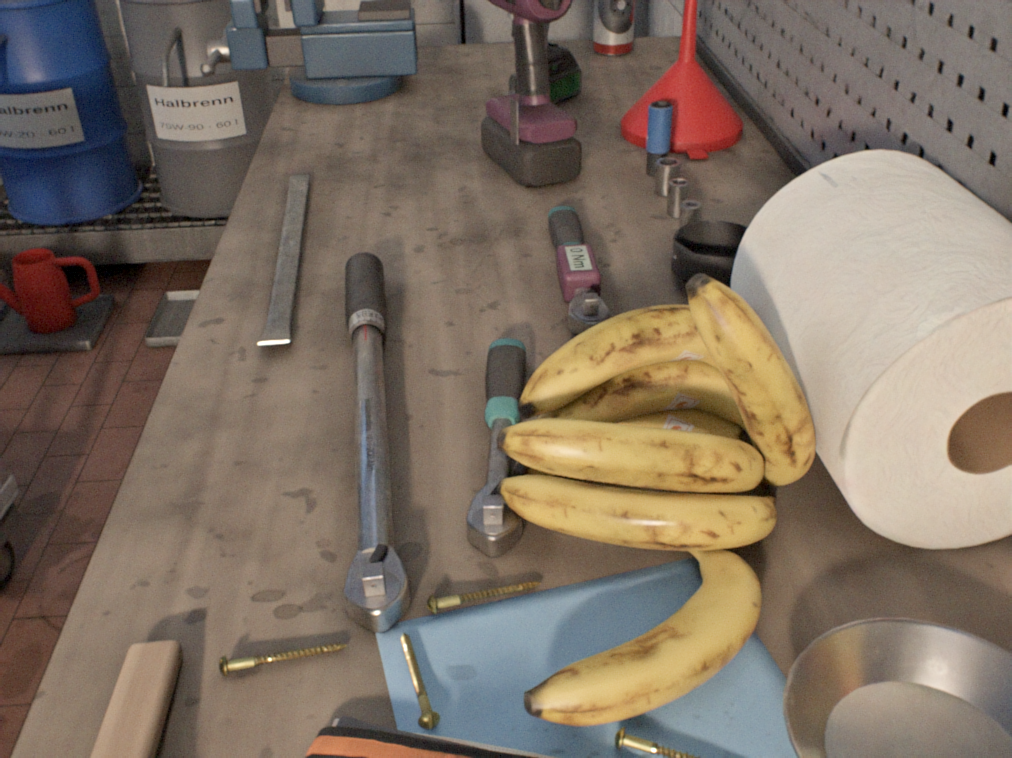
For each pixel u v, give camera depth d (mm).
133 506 713
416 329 913
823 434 624
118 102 2865
